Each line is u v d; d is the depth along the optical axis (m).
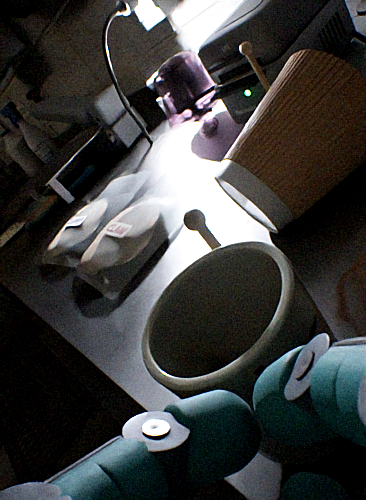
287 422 0.084
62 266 0.617
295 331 0.135
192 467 0.085
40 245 0.797
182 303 0.192
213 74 0.498
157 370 0.152
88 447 1.648
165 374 0.147
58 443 1.782
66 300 0.512
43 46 1.167
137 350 0.336
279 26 0.415
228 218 0.392
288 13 0.421
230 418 0.093
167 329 0.184
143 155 0.772
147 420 0.092
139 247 0.448
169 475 0.082
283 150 0.270
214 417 0.092
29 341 2.796
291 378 0.082
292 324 0.133
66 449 1.729
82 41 1.028
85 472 0.073
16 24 1.171
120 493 0.072
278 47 0.420
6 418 2.241
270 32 0.411
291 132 0.268
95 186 0.848
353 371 0.057
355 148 0.272
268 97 0.290
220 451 0.089
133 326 0.366
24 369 2.547
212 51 0.469
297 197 0.281
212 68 0.467
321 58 0.264
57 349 0.544
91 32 0.975
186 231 0.431
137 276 0.431
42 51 1.193
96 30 0.957
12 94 1.613
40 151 1.421
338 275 0.253
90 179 0.929
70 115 0.910
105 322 0.405
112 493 0.070
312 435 0.082
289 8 0.421
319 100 0.262
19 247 0.908
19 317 3.255
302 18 0.434
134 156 0.812
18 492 0.068
